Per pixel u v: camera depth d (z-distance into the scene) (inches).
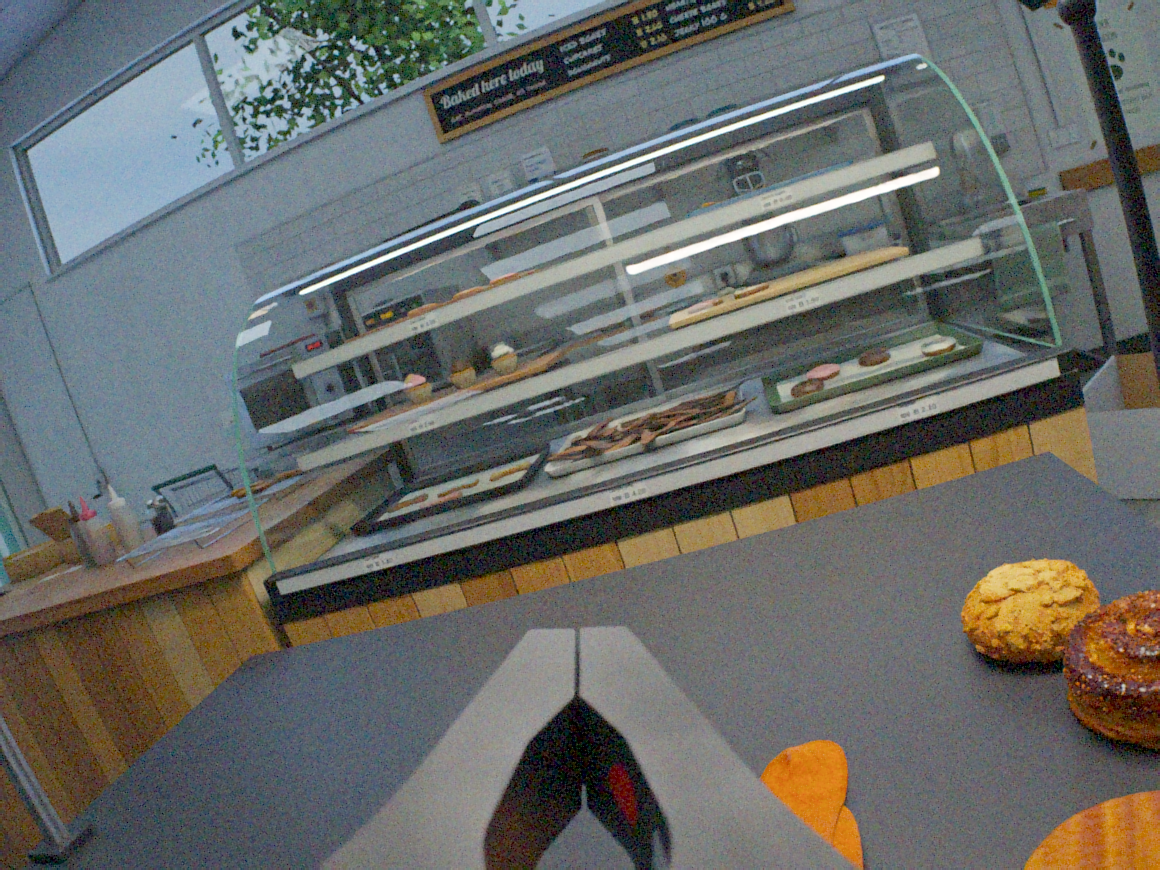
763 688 25.83
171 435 172.36
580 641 5.39
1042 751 17.86
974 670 22.29
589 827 21.77
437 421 57.34
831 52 129.60
